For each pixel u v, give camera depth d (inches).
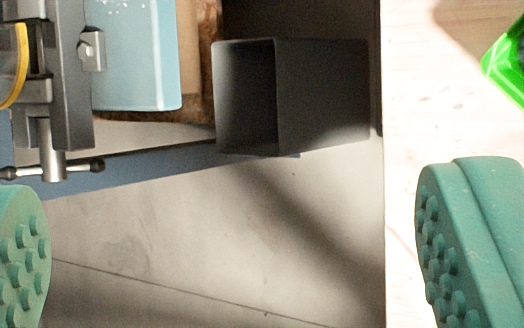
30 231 3.16
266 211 70.27
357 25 60.41
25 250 3.09
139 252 84.52
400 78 19.31
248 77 57.39
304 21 63.96
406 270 20.05
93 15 25.80
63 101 25.66
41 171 27.28
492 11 17.39
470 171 2.95
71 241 93.67
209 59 61.62
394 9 19.13
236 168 72.11
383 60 19.58
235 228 73.43
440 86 18.57
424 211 3.22
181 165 54.82
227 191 73.42
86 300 93.35
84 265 92.49
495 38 17.44
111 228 87.48
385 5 19.29
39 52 26.28
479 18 17.63
